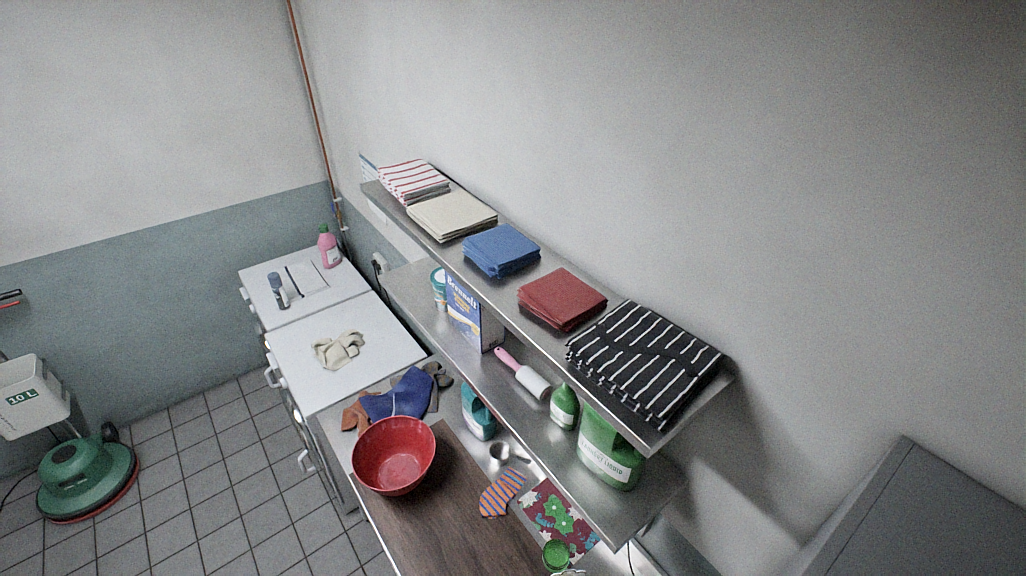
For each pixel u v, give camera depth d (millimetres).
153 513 2438
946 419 650
